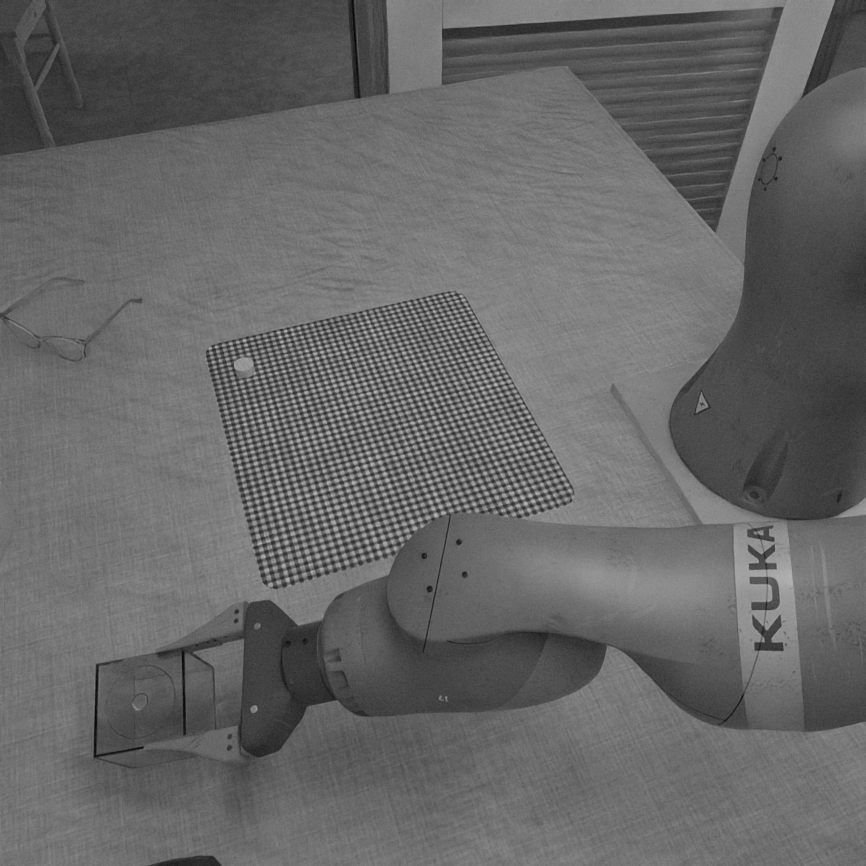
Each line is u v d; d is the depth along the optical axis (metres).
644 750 0.793
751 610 0.519
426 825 0.750
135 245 1.280
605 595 0.539
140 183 1.385
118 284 1.221
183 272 1.239
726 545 0.553
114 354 1.129
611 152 1.449
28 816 0.754
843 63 2.188
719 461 0.947
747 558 0.538
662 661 0.533
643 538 0.566
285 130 1.491
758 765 0.785
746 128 1.982
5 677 0.837
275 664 0.669
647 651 0.533
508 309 1.190
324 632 0.637
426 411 1.064
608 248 1.279
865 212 0.692
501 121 1.513
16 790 0.768
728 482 0.947
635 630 0.533
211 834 0.744
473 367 1.114
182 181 1.389
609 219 1.326
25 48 3.470
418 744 0.796
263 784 0.772
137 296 1.205
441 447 1.027
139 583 0.906
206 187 1.378
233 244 1.282
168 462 1.012
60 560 0.924
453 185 1.384
